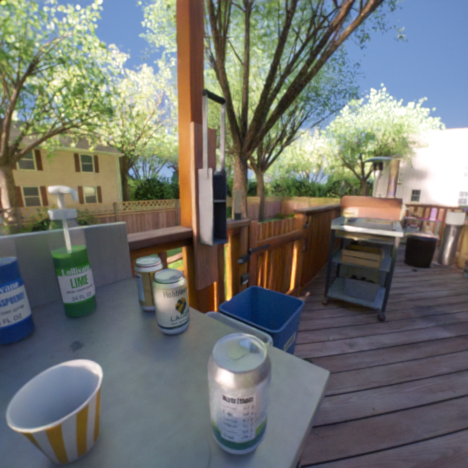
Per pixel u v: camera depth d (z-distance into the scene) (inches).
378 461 33.31
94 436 8.14
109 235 23.95
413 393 45.93
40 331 15.49
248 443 7.78
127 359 13.32
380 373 52.28
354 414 41.99
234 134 233.89
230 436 7.65
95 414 7.98
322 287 105.40
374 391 47.17
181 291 15.38
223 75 194.78
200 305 43.01
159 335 15.91
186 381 11.88
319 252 114.26
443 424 38.53
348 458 34.57
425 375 50.71
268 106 245.84
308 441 37.18
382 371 52.89
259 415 7.67
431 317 76.55
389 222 87.13
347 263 79.61
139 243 29.38
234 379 7.10
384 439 36.74
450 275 118.45
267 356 8.11
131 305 20.10
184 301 15.80
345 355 59.37
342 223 78.95
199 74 33.95
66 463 7.46
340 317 78.89
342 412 42.58
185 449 8.36
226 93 205.50
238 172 254.58
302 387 11.51
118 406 10.10
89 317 17.76
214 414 7.92
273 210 566.76
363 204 73.86
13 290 13.64
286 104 213.31
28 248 17.96
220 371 7.34
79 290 17.12
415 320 75.06
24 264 17.86
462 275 118.15
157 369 12.65
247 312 51.61
